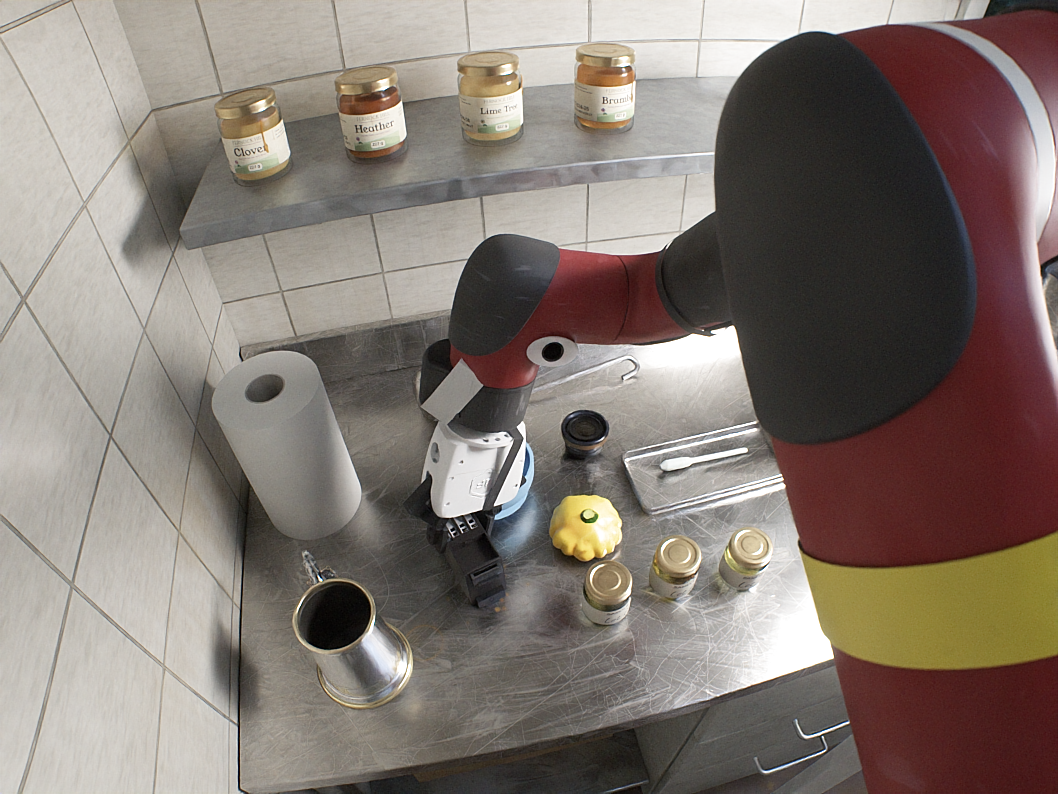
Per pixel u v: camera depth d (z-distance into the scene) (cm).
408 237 88.4
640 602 73.5
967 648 14.3
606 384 98.6
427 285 94.8
